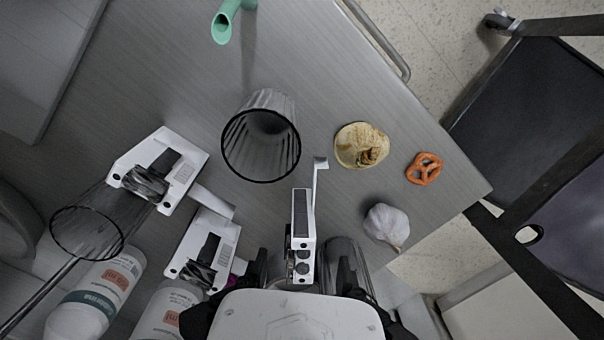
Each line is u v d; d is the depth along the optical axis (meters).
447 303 1.694
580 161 0.615
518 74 0.988
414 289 1.720
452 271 1.658
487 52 1.137
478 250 1.590
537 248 0.715
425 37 1.111
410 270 1.651
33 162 0.350
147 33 0.288
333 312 0.174
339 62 0.302
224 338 0.152
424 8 1.068
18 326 0.385
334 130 0.335
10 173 0.356
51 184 0.363
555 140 1.098
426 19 1.084
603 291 0.780
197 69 0.304
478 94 1.010
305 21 0.285
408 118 0.329
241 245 0.409
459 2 1.061
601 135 0.604
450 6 1.066
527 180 1.173
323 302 0.181
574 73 0.991
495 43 1.123
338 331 0.160
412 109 0.325
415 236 0.405
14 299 0.399
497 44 1.125
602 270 0.747
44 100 0.304
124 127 0.331
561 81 1.001
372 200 0.378
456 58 1.146
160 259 0.419
